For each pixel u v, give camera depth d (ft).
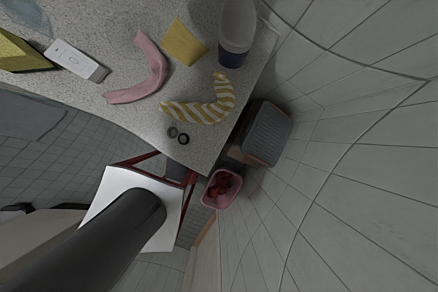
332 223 0.997
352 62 1.038
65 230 3.271
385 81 1.124
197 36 0.955
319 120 1.574
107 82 0.933
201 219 4.268
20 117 3.509
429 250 0.778
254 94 2.722
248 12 0.640
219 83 0.954
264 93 2.378
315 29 0.924
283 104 2.301
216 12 0.953
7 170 3.636
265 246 1.417
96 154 3.715
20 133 3.531
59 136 3.606
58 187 3.750
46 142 3.607
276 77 1.584
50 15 0.893
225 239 2.357
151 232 0.983
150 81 0.924
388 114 1.095
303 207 1.208
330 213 1.024
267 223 1.561
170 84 0.984
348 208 0.964
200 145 1.057
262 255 1.415
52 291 0.631
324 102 1.493
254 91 2.564
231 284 1.747
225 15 0.630
